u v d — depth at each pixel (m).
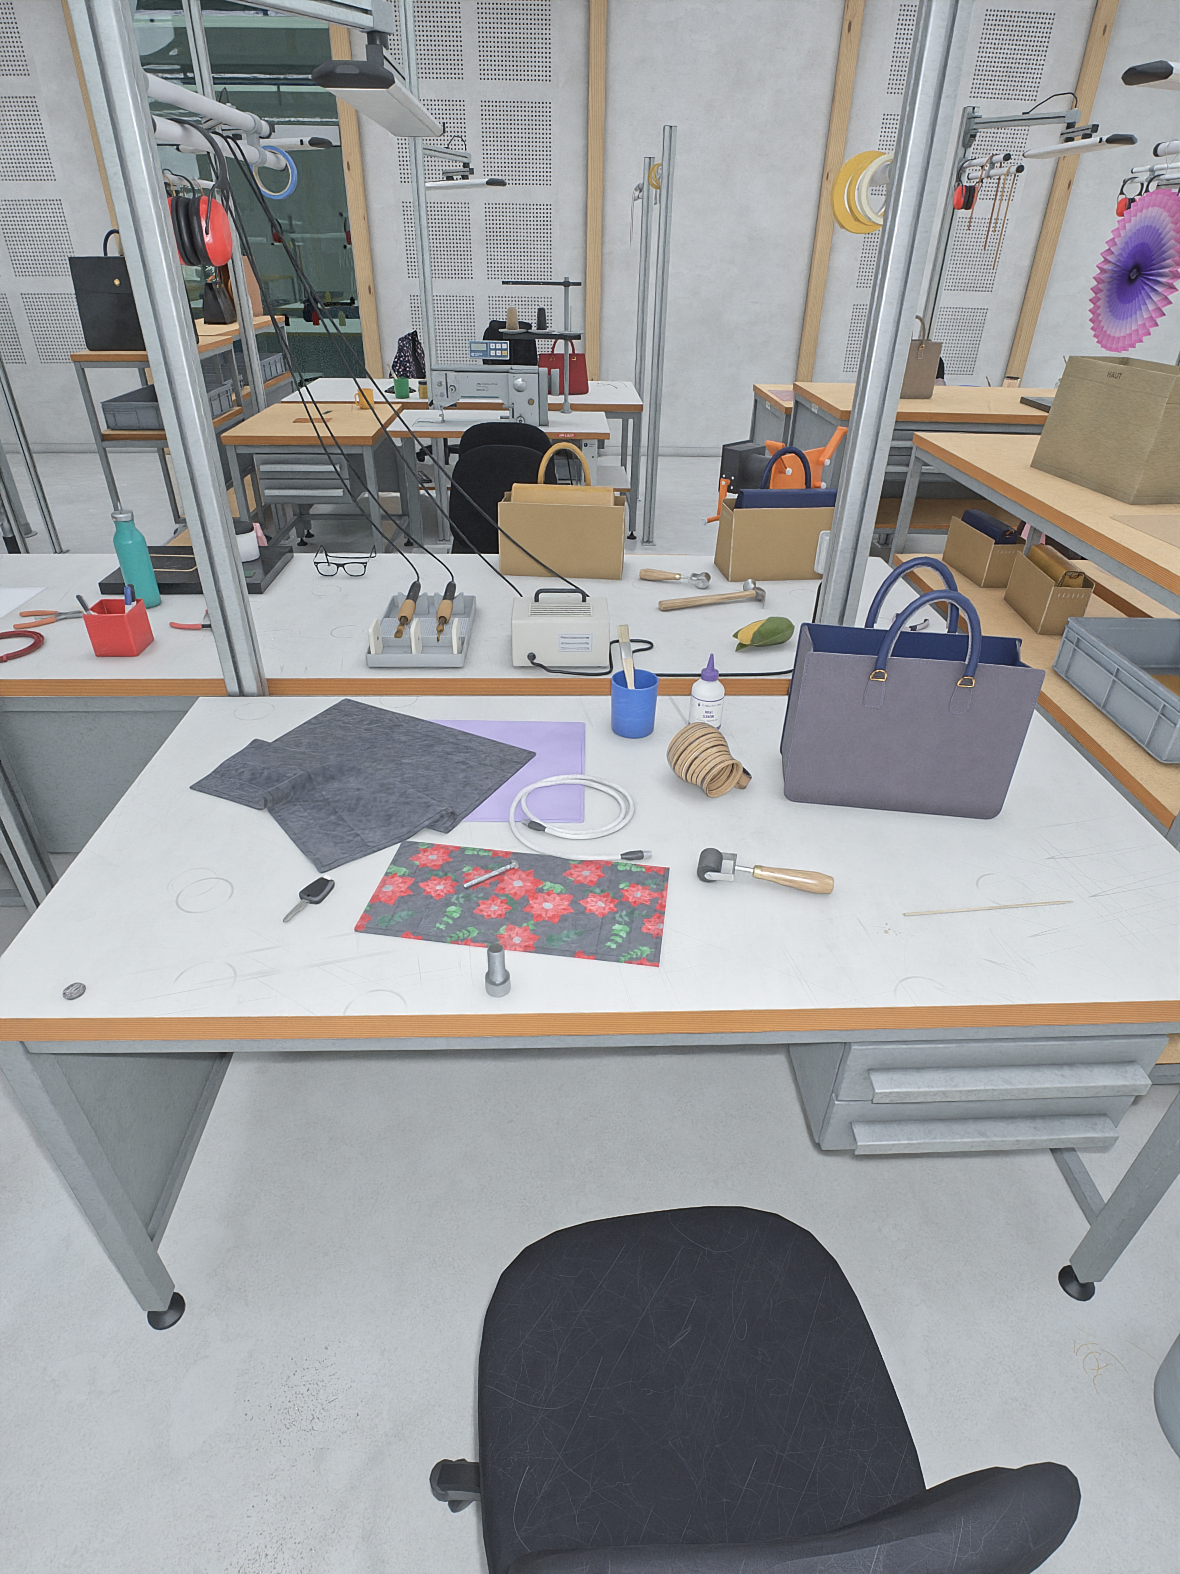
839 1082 1.077
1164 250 2.055
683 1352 0.907
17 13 5.321
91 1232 1.486
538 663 1.686
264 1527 1.143
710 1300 0.952
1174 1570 1.114
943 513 4.559
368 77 1.253
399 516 4.764
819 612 1.609
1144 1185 1.244
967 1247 1.495
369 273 6.151
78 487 5.889
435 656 1.706
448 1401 1.280
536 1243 1.016
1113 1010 0.999
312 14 1.334
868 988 1.004
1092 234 6.243
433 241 6.135
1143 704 1.500
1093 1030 1.041
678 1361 0.899
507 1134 1.674
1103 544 1.489
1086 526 1.537
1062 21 5.540
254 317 5.250
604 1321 0.931
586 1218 1.531
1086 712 1.618
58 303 6.249
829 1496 0.798
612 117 5.766
